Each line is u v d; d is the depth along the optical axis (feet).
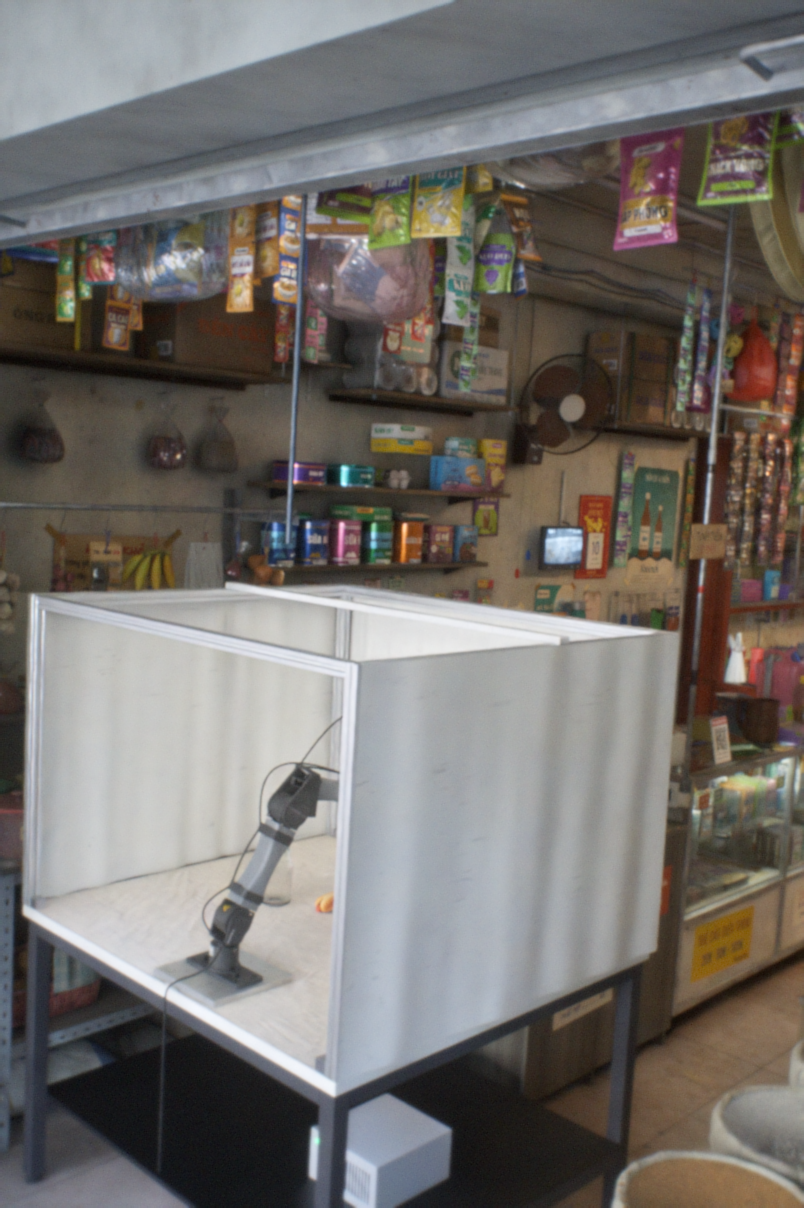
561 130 4.068
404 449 14.969
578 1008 11.871
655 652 9.205
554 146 4.239
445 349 15.075
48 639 9.835
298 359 5.355
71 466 12.319
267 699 11.568
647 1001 12.828
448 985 7.929
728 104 3.678
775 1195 6.459
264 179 5.315
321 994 8.505
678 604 21.155
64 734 10.010
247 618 11.256
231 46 4.177
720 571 20.794
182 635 8.235
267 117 4.732
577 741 8.615
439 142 4.605
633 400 18.090
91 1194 9.991
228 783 11.363
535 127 4.291
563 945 8.767
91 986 11.220
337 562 14.706
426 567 15.715
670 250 17.738
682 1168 6.653
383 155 4.811
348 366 14.152
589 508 18.873
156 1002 8.648
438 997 7.863
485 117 4.462
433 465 15.664
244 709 11.358
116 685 10.332
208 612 10.933
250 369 12.884
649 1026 12.918
